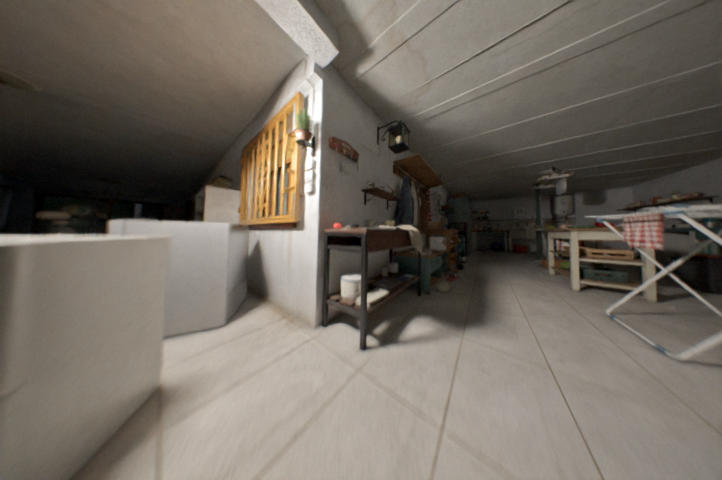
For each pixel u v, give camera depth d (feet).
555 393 1.859
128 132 5.951
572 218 13.839
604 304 4.218
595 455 1.342
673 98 4.255
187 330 2.842
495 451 1.362
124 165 9.012
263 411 1.648
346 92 3.823
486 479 1.207
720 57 3.263
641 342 2.749
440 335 2.889
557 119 5.078
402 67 3.518
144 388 1.728
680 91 4.045
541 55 3.257
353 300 2.993
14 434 0.951
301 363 2.250
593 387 1.936
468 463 1.290
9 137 6.347
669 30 2.838
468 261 10.362
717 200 7.642
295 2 2.301
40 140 6.540
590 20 2.716
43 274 1.040
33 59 3.419
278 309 3.796
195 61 3.430
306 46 2.846
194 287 2.897
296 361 2.284
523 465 1.281
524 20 2.723
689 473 1.246
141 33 2.949
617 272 4.860
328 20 2.731
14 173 10.471
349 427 1.519
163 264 1.910
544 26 2.800
